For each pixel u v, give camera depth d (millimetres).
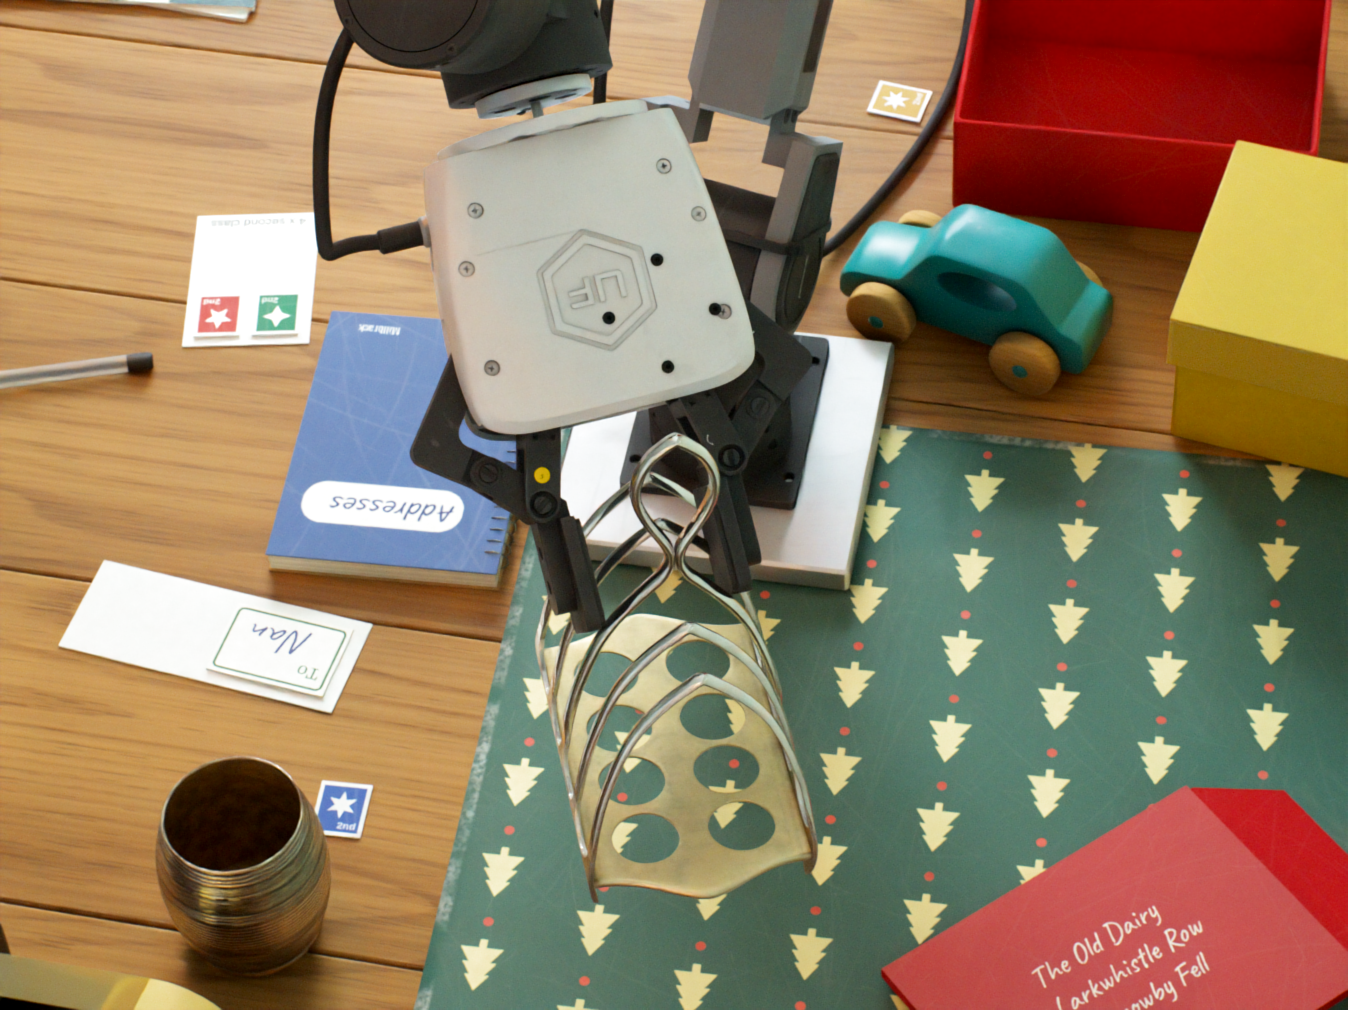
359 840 1603
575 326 1290
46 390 1782
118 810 1619
